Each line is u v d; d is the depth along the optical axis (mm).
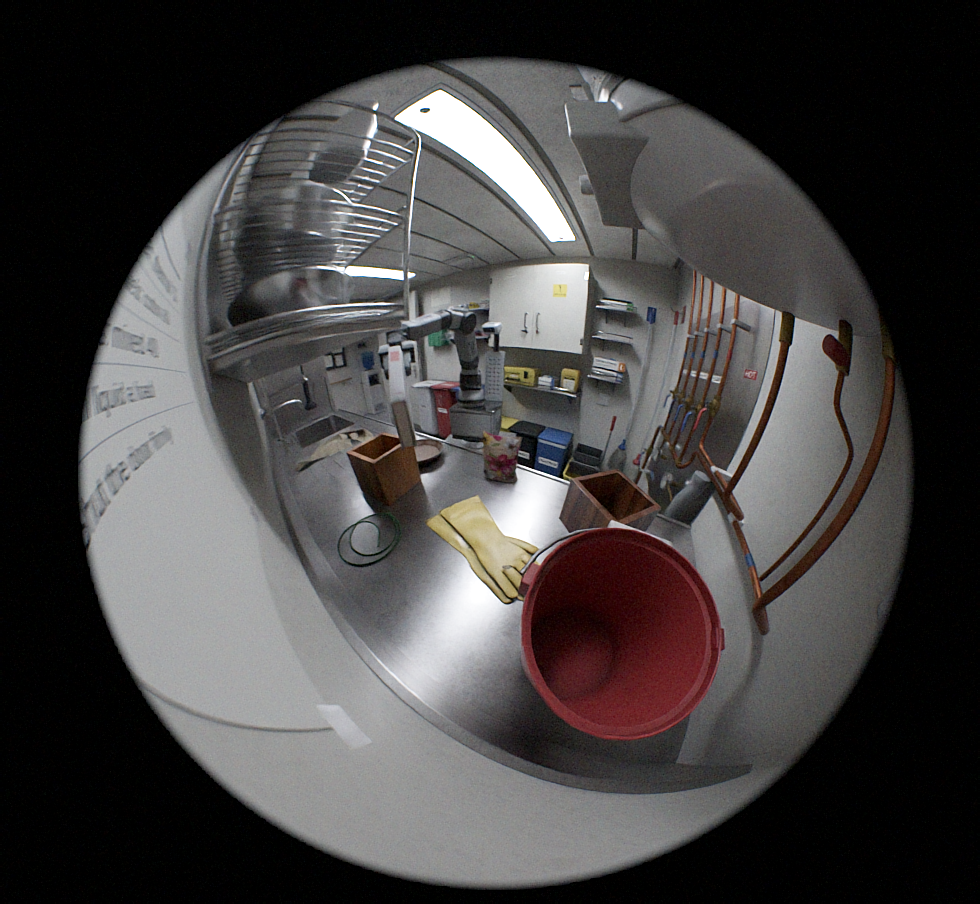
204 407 61
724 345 347
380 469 458
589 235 660
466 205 482
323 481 590
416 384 2141
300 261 156
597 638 257
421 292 1786
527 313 1219
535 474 659
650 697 91
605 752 93
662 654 137
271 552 115
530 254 1068
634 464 1367
